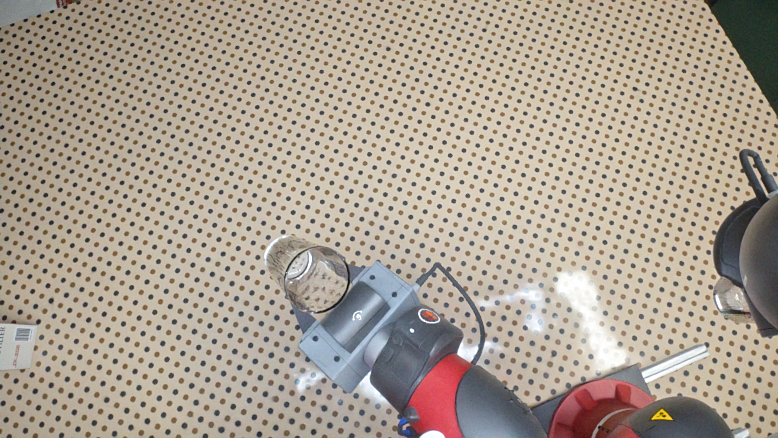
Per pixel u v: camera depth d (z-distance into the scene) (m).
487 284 0.893
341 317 0.508
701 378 0.852
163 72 1.001
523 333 0.871
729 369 0.856
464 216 0.925
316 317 0.878
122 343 0.865
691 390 0.847
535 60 1.009
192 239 0.913
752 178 0.317
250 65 1.005
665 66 1.006
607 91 0.991
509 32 1.025
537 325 0.875
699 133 0.969
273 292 0.889
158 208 0.928
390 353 0.486
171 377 0.851
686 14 1.038
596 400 0.808
